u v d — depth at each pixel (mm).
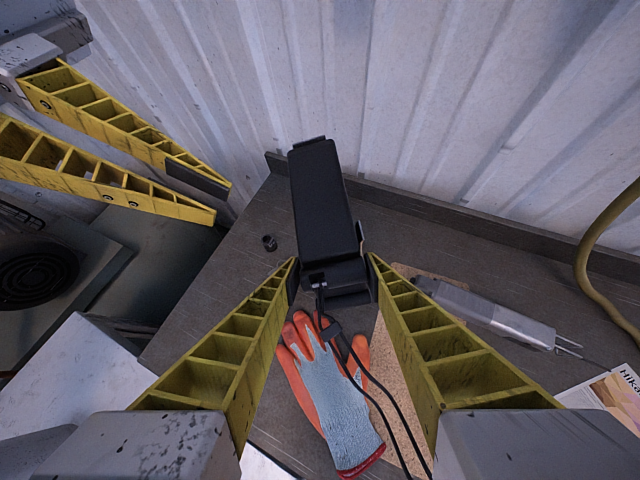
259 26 366
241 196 974
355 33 320
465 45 282
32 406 482
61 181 88
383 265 107
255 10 349
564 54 249
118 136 104
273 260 485
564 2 226
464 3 254
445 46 289
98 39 527
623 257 367
